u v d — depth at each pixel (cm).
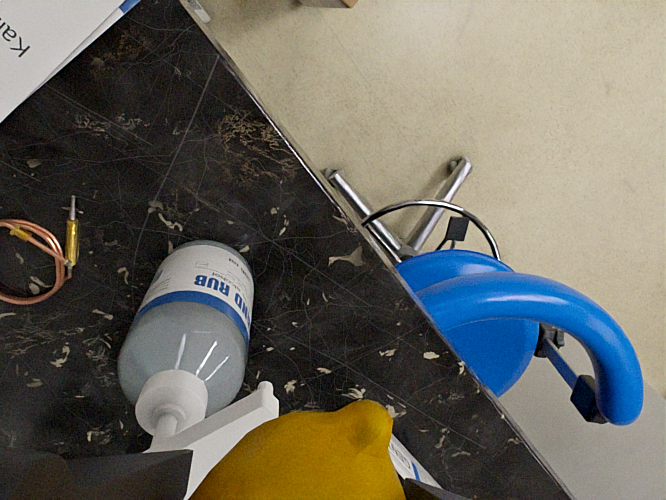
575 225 154.8
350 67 132.9
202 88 34.5
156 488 11.0
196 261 34.7
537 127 142.7
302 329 42.0
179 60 33.7
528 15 131.8
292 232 38.8
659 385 179.9
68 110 34.3
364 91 135.4
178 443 21.9
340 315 41.8
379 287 41.1
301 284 40.5
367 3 127.7
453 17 130.5
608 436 124.8
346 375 44.0
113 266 38.7
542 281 78.5
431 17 130.1
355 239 39.4
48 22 32.1
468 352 106.1
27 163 35.4
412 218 149.9
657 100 142.6
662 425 119.4
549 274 160.4
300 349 42.7
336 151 140.8
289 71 132.1
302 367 43.3
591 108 142.0
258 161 36.6
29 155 35.2
